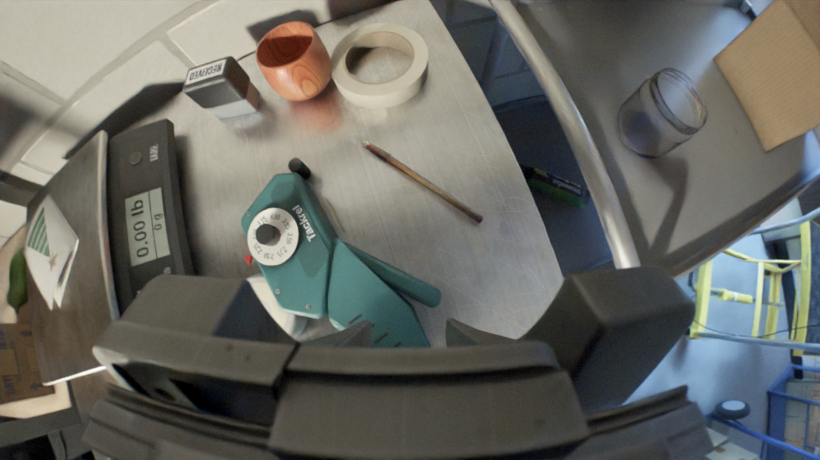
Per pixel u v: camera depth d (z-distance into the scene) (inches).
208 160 13.43
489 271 11.34
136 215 11.26
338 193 12.45
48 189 11.23
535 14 14.80
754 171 11.70
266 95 13.78
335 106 13.25
